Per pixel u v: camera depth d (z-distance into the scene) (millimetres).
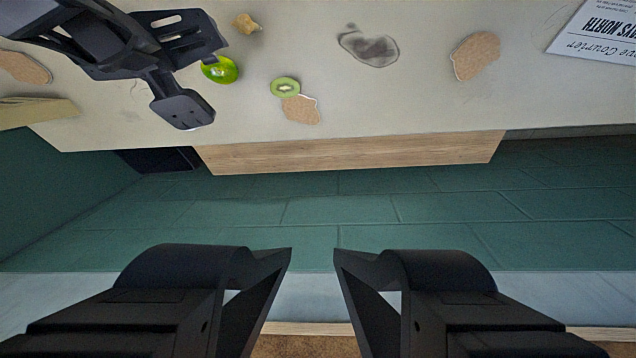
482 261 563
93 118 524
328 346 409
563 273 518
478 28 371
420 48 396
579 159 1018
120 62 173
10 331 488
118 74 228
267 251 87
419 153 900
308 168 982
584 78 426
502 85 440
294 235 698
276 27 378
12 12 117
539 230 644
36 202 770
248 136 550
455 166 1042
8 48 415
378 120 506
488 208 749
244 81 449
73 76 451
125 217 855
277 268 87
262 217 793
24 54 416
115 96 481
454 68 413
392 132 530
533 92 449
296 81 424
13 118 406
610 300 457
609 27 361
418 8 354
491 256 575
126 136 561
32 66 429
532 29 370
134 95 478
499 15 357
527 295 478
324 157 931
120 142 576
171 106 219
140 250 686
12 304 548
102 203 965
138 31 167
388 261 54
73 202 874
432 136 837
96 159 966
